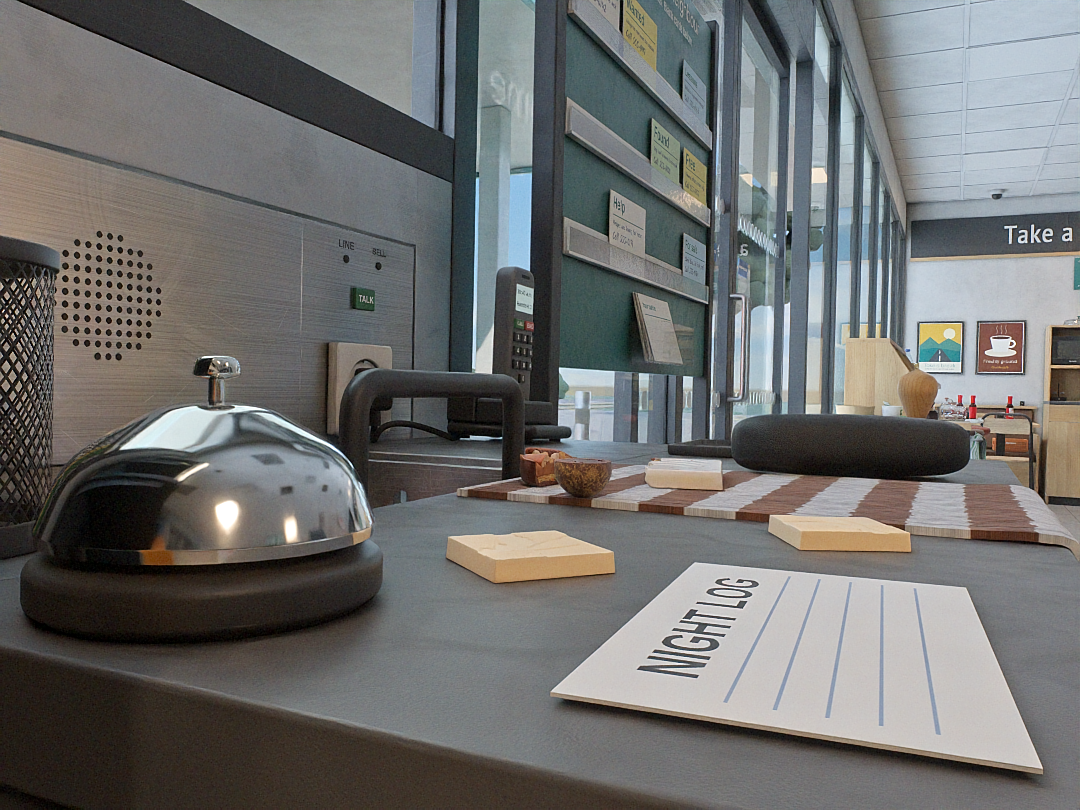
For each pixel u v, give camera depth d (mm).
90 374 574
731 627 199
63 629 186
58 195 550
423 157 920
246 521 190
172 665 171
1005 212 8578
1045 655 190
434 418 954
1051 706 159
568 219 1075
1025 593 250
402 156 885
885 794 123
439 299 957
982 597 244
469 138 1002
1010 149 6923
